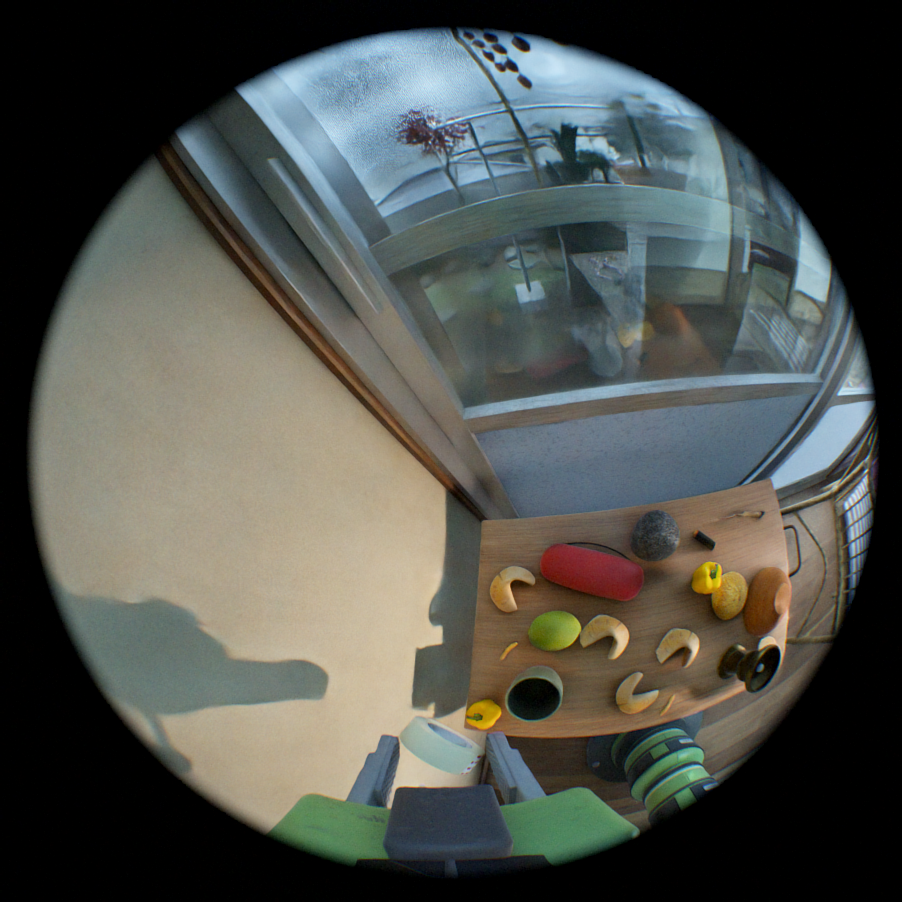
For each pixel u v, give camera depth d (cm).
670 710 15.0
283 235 14.1
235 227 10.0
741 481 49.0
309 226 14.9
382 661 23.4
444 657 36.6
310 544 19.2
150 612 5.4
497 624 34.5
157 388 8.3
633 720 17.2
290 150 7.7
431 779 21.4
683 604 23.9
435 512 41.7
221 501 12.5
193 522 10.3
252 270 13.3
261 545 14.9
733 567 21.8
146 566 6.4
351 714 16.4
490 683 29.5
